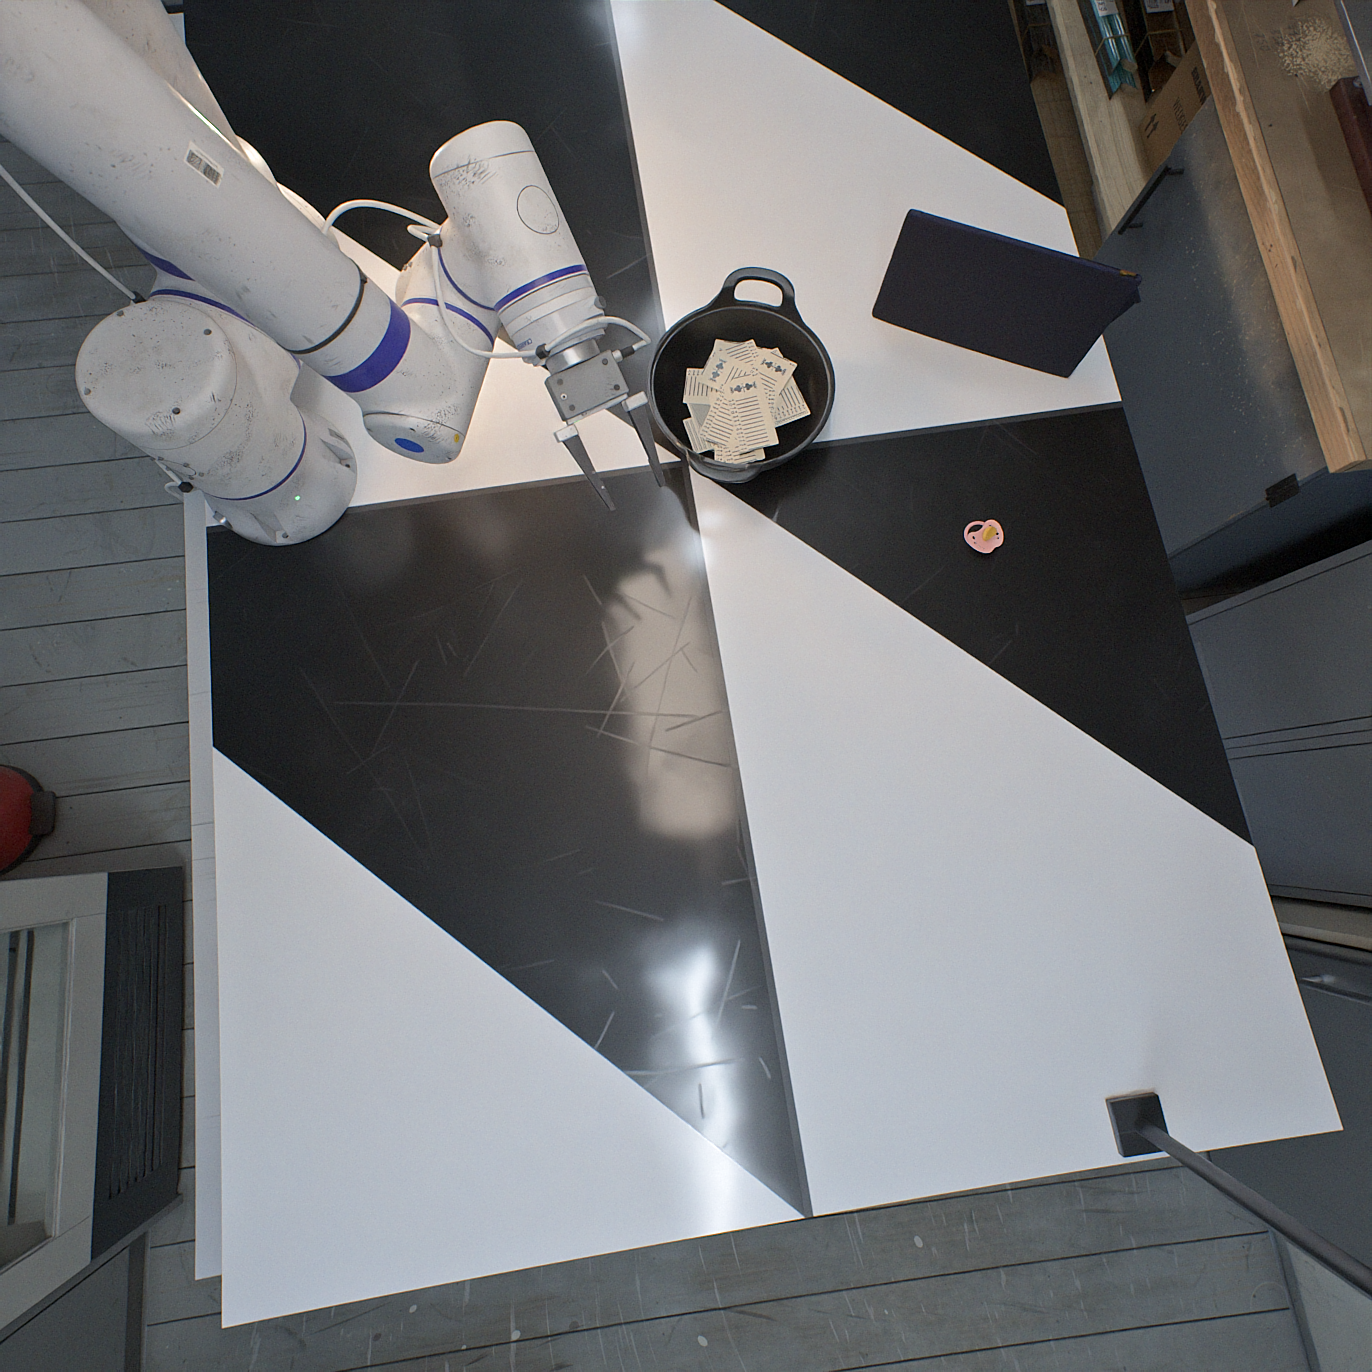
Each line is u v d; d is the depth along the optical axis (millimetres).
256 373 880
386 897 982
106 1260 1427
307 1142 925
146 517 1943
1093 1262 1618
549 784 1013
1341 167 1153
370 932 974
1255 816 1596
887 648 1052
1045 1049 949
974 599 1067
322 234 653
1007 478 1104
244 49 1248
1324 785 1417
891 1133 930
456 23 1262
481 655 1047
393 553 1076
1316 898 1469
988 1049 949
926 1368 1578
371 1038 948
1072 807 1010
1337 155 1158
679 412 1109
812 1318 1594
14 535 1932
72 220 2116
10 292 2070
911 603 1065
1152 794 1014
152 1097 1560
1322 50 1196
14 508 1947
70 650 1873
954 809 1008
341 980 962
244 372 856
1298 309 1114
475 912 979
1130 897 987
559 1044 948
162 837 1784
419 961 967
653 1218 910
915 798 1011
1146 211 1443
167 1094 1602
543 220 726
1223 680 1637
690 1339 1586
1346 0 1022
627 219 1189
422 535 1082
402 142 1215
